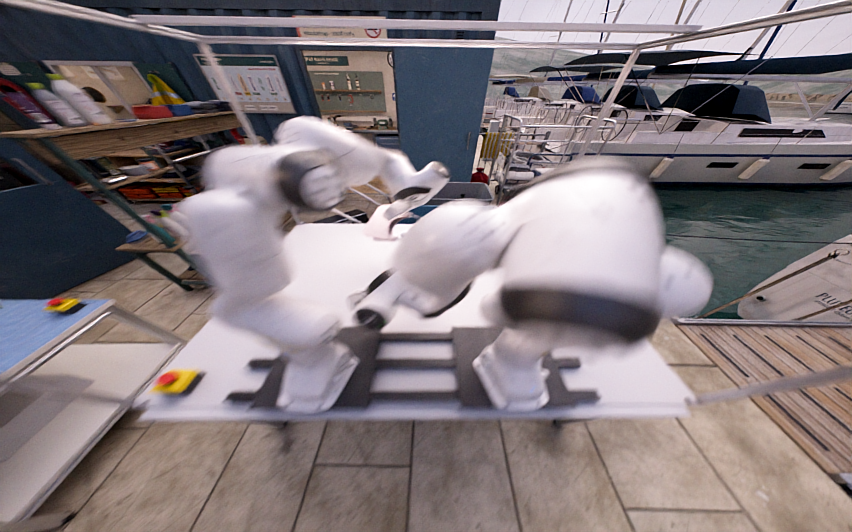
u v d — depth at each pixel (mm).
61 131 1103
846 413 1335
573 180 190
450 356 758
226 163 317
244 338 804
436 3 2276
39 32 2499
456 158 3234
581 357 760
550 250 162
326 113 4865
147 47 2581
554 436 1231
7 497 883
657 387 685
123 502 1021
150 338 1680
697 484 1086
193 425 1254
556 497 1047
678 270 203
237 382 684
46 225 1880
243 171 307
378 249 1254
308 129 349
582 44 824
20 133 1027
